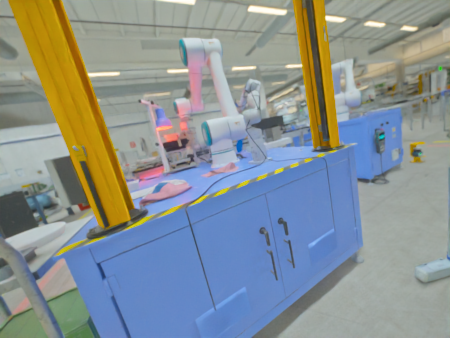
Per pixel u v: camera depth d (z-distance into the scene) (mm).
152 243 543
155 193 851
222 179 853
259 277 743
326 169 890
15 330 678
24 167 5756
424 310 787
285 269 808
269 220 746
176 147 1525
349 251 1034
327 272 953
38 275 466
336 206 948
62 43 437
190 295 610
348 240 1022
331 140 931
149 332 557
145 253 536
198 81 1500
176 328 596
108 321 504
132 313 531
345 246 1012
